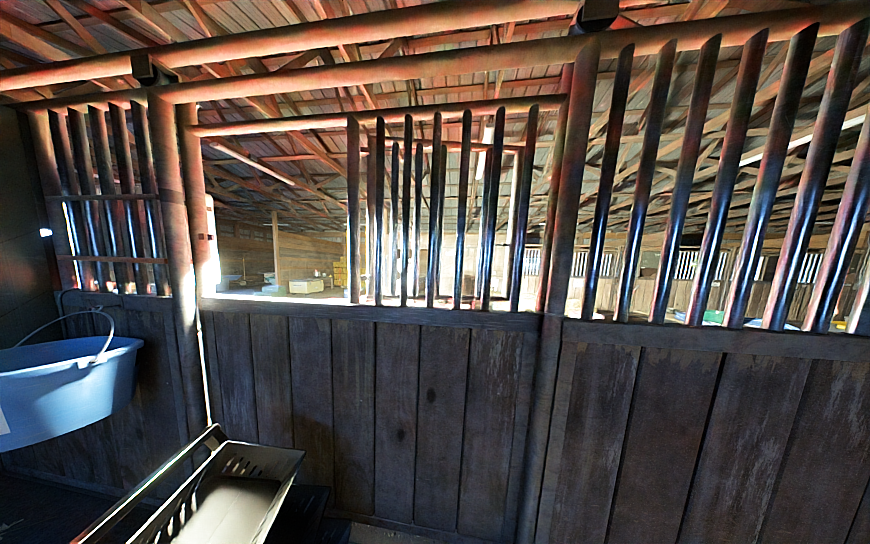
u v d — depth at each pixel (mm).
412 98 3446
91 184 680
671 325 477
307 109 3747
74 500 814
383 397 671
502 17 458
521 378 592
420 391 650
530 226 7252
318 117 585
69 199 677
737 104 415
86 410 571
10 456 904
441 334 615
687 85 3035
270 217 6894
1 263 642
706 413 482
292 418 740
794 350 436
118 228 689
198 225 695
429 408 653
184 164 661
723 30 394
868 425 440
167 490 788
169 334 680
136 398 748
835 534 476
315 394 706
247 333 715
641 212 455
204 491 492
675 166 4554
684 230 7359
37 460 881
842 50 385
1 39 2674
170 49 555
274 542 529
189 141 659
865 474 452
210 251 734
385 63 482
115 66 600
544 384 526
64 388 533
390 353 647
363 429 697
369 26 484
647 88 3103
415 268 696
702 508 509
